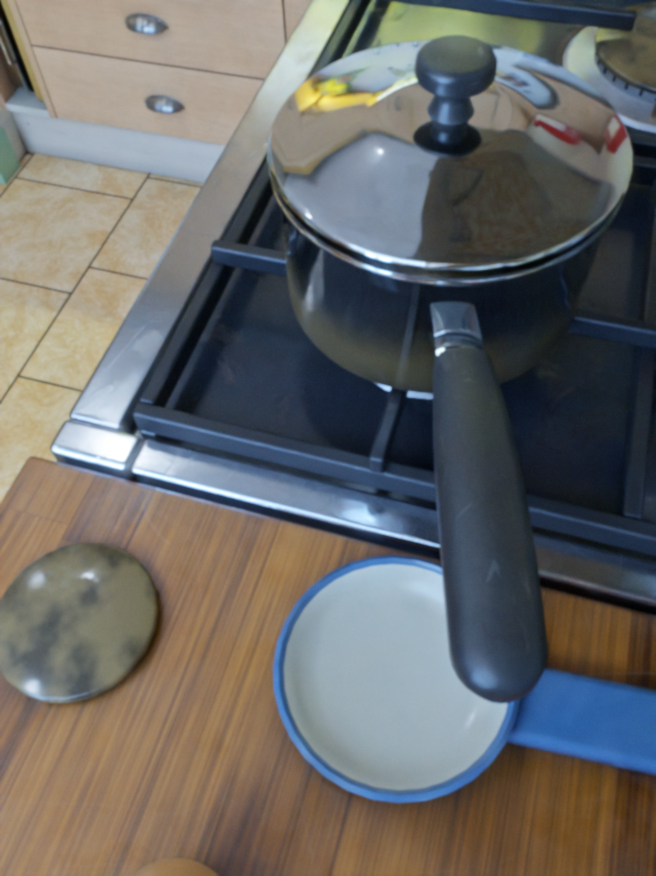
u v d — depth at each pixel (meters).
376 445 0.368
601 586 0.357
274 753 0.325
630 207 0.513
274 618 0.358
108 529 0.386
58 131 1.939
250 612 0.360
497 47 0.387
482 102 0.340
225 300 0.477
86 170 1.980
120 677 0.339
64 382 1.600
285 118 0.360
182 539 0.382
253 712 0.335
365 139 0.333
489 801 0.313
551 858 0.301
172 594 0.366
